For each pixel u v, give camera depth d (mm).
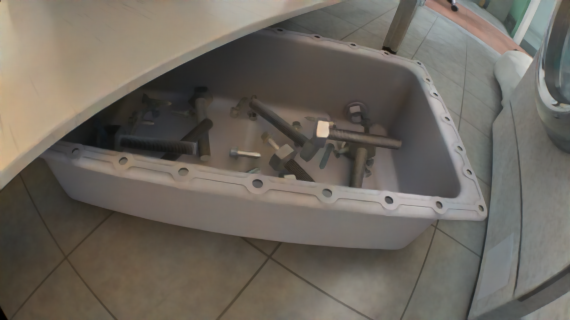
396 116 499
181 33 236
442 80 820
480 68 1036
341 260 384
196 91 466
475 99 808
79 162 221
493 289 310
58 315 231
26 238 275
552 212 261
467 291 375
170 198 295
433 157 365
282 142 487
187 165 242
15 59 176
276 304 327
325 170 465
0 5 267
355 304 344
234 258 356
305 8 333
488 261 374
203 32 242
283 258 371
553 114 291
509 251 328
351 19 959
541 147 366
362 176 414
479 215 263
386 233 334
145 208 317
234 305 316
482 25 1827
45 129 140
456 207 264
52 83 166
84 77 177
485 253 401
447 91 780
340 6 1034
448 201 268
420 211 256
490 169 591
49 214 314
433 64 884
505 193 443
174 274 323
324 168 467
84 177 279
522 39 1938
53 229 303
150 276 312
